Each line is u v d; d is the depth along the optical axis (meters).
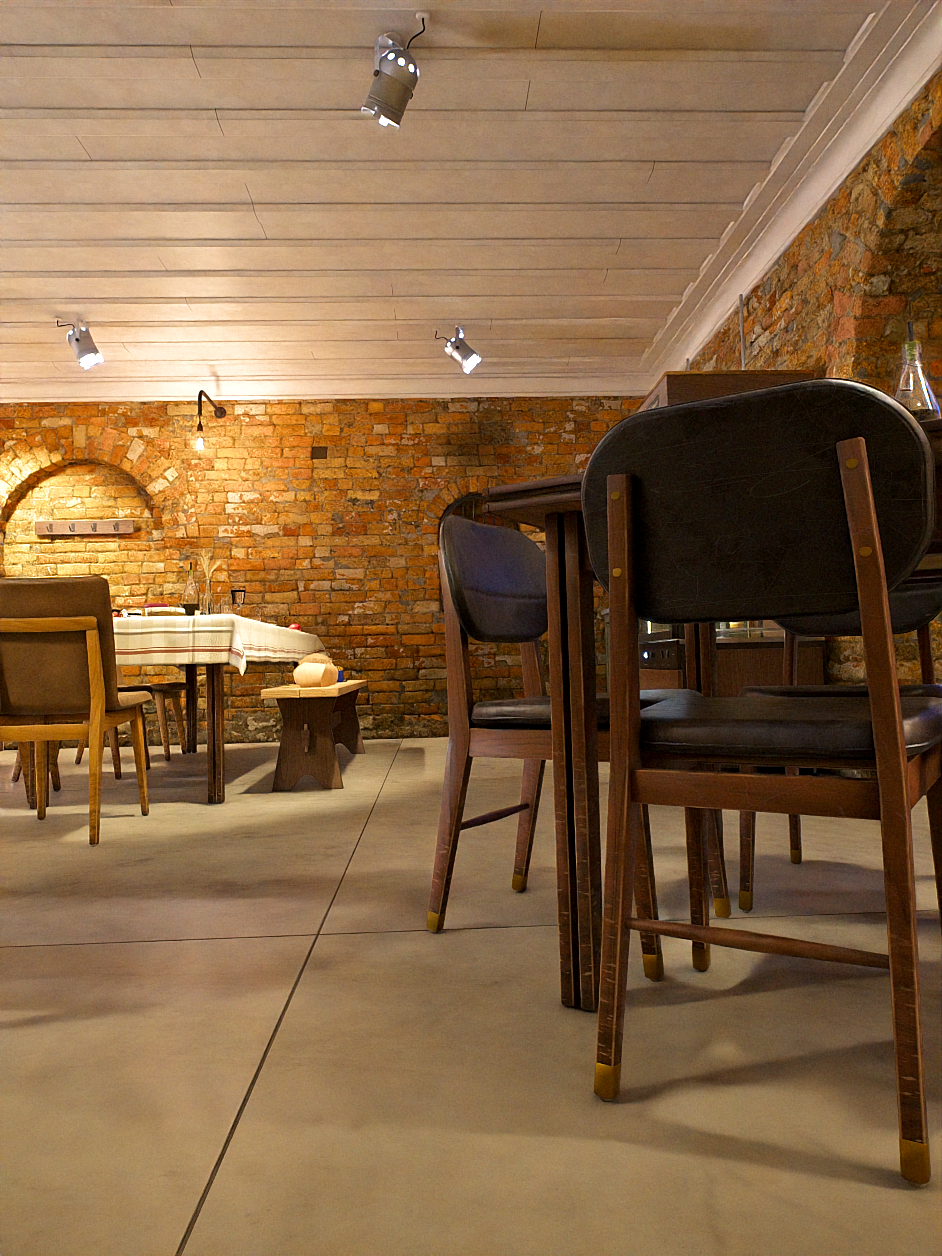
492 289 4.841
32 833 2.828
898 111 3.102
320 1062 1.136
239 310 5.038
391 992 1.373
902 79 3.040
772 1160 0.890
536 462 6.295
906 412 0.916
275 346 5.553
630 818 1.073
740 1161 0.889
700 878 1.408
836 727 0.975
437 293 4.875
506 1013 1.280
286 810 3.157
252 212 3.916
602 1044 1.023
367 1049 1.171
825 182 3.663
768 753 1.012
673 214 4.029
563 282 4.722
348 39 2.883
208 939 1.667
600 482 1.101
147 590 6.239
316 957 1.548
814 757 0.990
